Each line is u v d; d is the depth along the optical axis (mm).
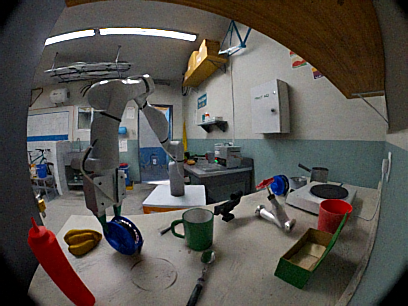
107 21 1190
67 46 1294
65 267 76
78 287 74
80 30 1089
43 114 2203
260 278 197
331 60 211
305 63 838
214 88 2203
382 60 112
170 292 167
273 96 1021
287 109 1024
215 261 267
